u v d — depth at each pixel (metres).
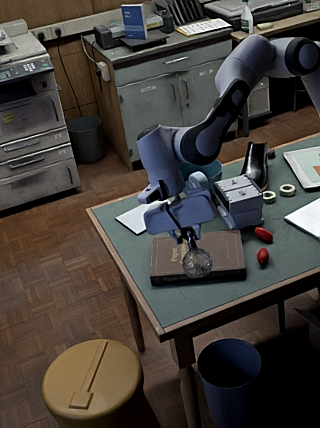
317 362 2.438
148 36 3.715
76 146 4.157
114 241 2.054
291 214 2.024
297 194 2.151
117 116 3.912
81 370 2.049
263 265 1.835
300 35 4.743
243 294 1.735
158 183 1.494
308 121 4.342
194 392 1.894
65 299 2.996
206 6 4.211
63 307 2.946
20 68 3.323
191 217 1.526
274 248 1.900
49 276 3.176
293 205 2.094
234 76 1.503
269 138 4.196
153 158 1.474
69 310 2.920
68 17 4.037
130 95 3.751
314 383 2.351
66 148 3.691
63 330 2.805
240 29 3.951
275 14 4.003
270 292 1.734
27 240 3.502
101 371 2.032
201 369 2.215
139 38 3.681
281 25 3.939
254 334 2.618
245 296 1.726
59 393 1.975
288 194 2.144
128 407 1.936
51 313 2.919
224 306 1.702
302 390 2.330
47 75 3.427
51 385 2.009
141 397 2.047
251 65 1.529
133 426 2.017
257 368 2.211
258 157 2.224
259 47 1.540
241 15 3.858
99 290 3.020
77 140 4.116
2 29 3.615
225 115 1.458
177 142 1.477
